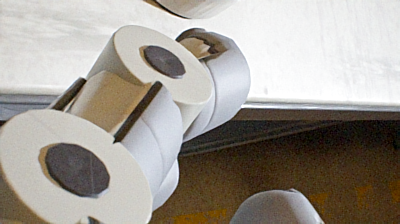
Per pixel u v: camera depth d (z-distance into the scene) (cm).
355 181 229.6
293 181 202.3
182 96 12.6
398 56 54.4
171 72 12.9
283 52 41.8
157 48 13.3
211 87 13.4
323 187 213.9
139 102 11.6
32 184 8.8
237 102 15.2
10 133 9.2
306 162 209.4
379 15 53.2
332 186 218.0
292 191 19.3
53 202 8.7
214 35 15.7
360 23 50.4
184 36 15.9
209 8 34.9
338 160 223.8
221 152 180.3
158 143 11.5
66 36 29.4
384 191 244.0
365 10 51.5
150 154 11.0
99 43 30.8
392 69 53.0
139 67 12.5
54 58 28.7
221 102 14.5
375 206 236.9
